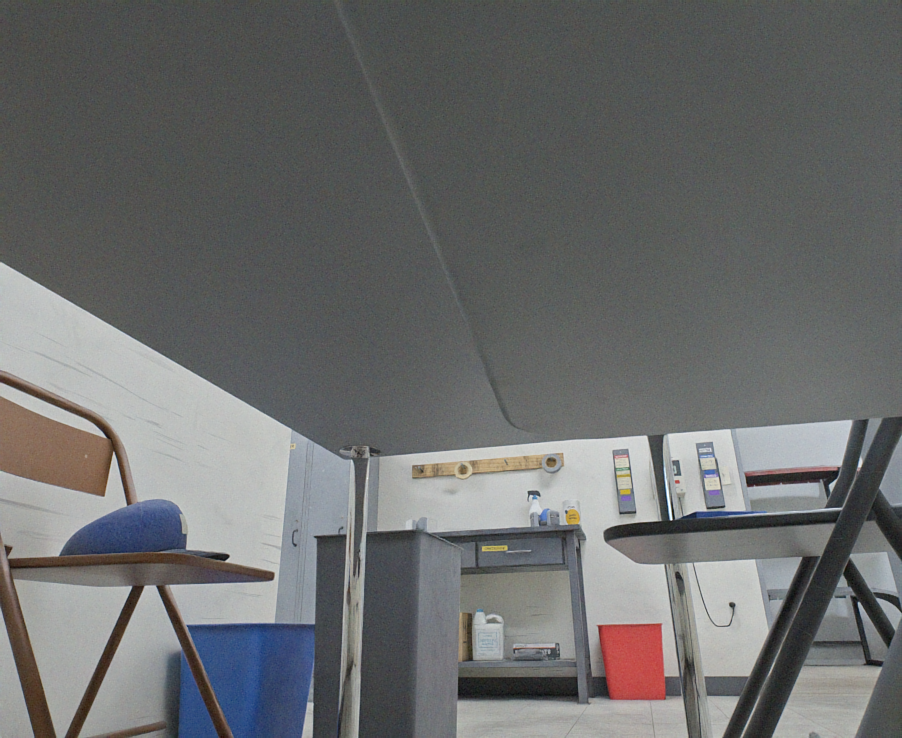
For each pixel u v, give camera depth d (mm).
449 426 1241
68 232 630
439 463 4431
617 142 139
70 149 524
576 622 3412
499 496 4258
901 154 144
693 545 803
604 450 4195
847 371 265
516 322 218
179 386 1850
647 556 912
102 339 1588
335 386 1032
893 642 305
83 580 1102
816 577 623
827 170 148
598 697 3579
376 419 1193
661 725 2478
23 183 562
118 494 1581
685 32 113
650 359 250
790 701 3199
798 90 126
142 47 435
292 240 650
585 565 3959
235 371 966
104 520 1035
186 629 1212
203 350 894
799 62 120
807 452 7014
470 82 123
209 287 734
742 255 181
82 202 588
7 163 538
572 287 196
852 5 109
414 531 1558
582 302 205
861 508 628
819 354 248
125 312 786
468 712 3011
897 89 126
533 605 3949
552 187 152
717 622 3663
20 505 1322
